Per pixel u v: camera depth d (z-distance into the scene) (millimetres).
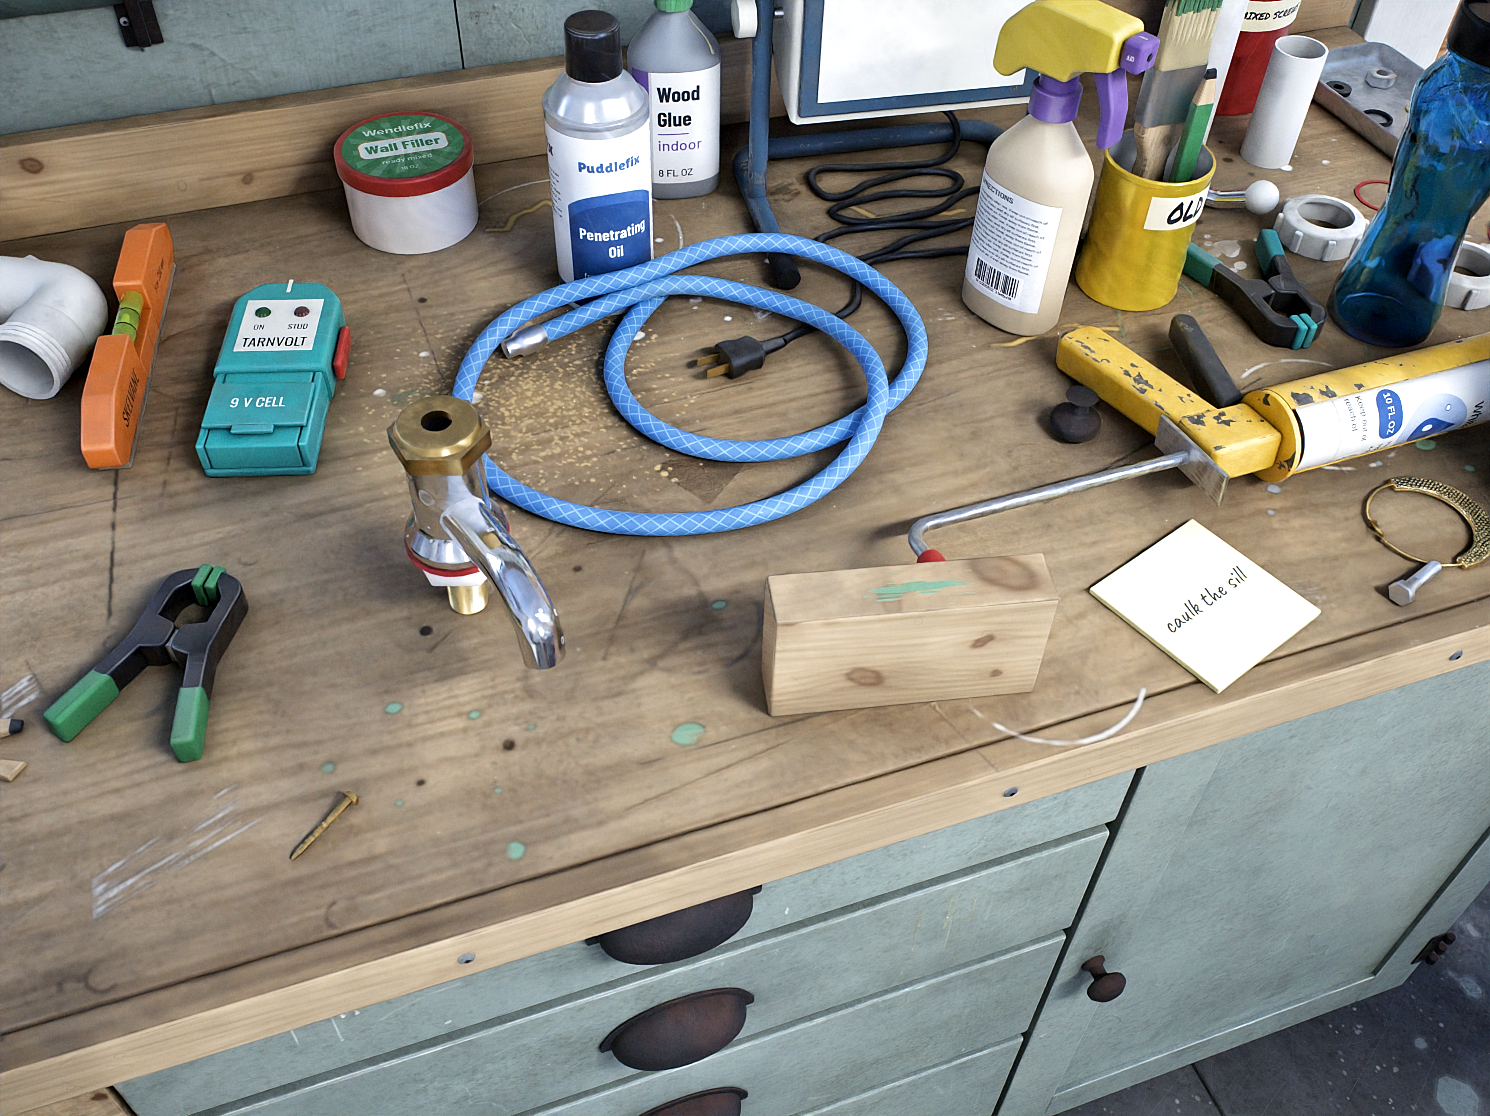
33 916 610
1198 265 954
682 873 637
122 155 942
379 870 630
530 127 1033
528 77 1004
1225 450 780
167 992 588
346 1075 775
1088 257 934
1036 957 1012
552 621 618
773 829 651
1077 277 956
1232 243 997
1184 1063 1362
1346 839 1078
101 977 592
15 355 849
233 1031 600
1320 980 1339
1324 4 1211
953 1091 1171
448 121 970
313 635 724
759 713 697
